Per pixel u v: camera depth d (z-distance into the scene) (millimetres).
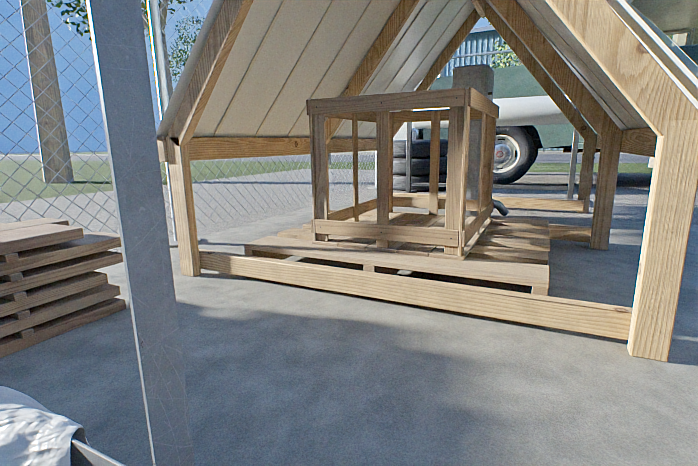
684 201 797
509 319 1037
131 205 271
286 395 776
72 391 801
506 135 4293
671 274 831
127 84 262
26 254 994
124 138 263
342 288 1251
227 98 1542
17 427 445
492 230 1634
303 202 3393
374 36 2011
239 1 1166
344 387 799
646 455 614
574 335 996
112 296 1167
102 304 1169
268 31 1432
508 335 1001
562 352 917
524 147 4222
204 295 1306
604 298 1225
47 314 1015
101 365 895
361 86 2117
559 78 1711
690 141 775
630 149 1465
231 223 2521
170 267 304
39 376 855
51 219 1207
